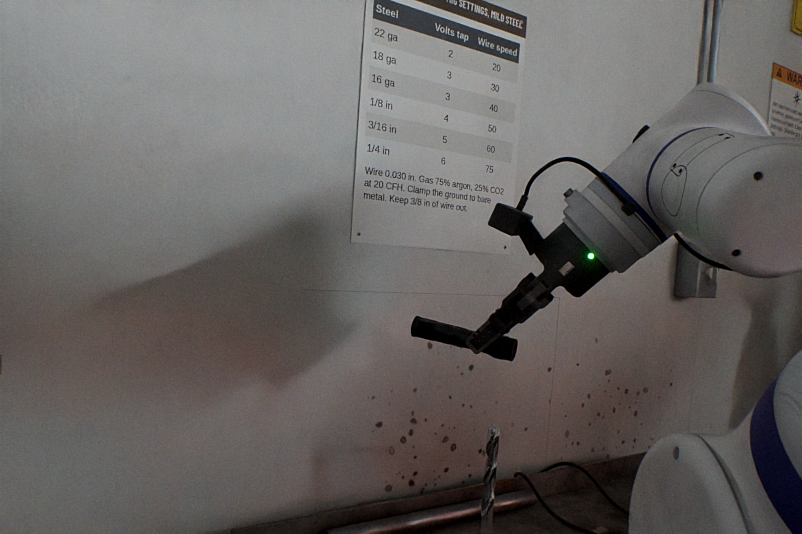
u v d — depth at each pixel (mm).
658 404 1209
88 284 645
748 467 300
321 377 802
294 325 776
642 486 404
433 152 865
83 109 628
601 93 1046
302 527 723
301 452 795
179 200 688
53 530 646
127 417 677
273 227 750
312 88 762
